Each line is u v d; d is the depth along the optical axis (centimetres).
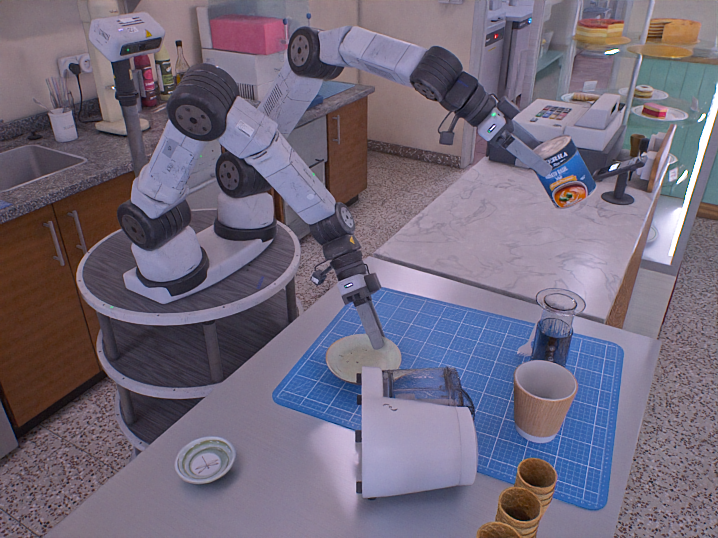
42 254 202.9
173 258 135.8
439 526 88.4
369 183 430.4
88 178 205.1
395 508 91.0
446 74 105.2
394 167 457.3
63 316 216.7
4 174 228.9
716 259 335.1
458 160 452.9
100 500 92.4
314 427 105.4
